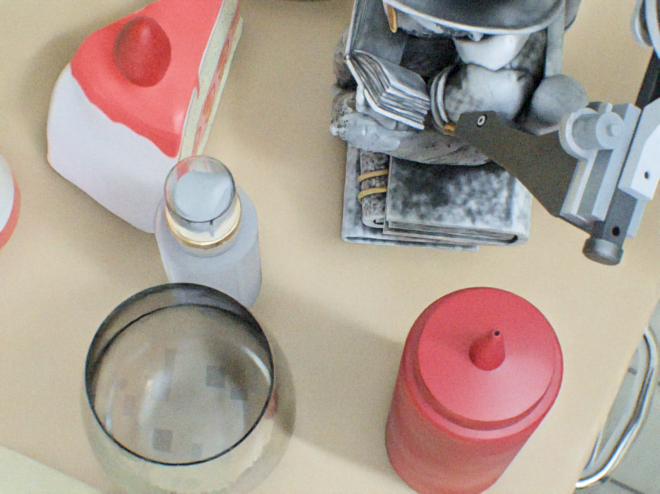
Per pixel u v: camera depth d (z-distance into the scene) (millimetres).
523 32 643
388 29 713
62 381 784
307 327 792
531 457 779
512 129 644
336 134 783
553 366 610
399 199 741
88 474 774
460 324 613
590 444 782
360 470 776
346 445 779
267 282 797
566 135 598
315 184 809
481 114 664
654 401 1658
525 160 630
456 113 685
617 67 825
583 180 601
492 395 606
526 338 611
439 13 637
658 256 803
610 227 595
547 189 613
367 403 784
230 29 797
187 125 753
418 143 711
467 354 609
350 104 710
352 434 780
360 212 791
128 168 768
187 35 756
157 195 770
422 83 700
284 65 823
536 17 650
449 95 686
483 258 801
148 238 801
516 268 800
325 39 826
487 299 615
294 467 776
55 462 775
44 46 823
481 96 671
